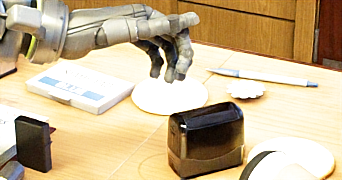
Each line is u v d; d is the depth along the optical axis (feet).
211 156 3.410
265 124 3.752
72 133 3.696
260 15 9.903
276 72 4.136
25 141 3.437
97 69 4.164
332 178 3.423
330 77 4.094
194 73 4.129
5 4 2.974
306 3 9.542
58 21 3.020
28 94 3.969
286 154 3.506
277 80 4.034
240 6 9.927
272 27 9.871
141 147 3.606
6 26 2.816
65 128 3.729
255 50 10.066
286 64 4.201
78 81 3.980
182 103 3.835
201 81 4.065
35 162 3.453
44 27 2.986
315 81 4.063
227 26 10.091
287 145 3.560
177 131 3.343
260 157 3.139
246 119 3.786
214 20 10.129
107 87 3.933
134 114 3.822
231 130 3.401
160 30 3.078
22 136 3.434
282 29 9.831
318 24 9.654
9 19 2.803
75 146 3.614
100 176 3.436
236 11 9.994
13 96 3.955
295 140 3.590
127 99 3.930
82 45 3.064
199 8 10.147
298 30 9.701
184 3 10.200
